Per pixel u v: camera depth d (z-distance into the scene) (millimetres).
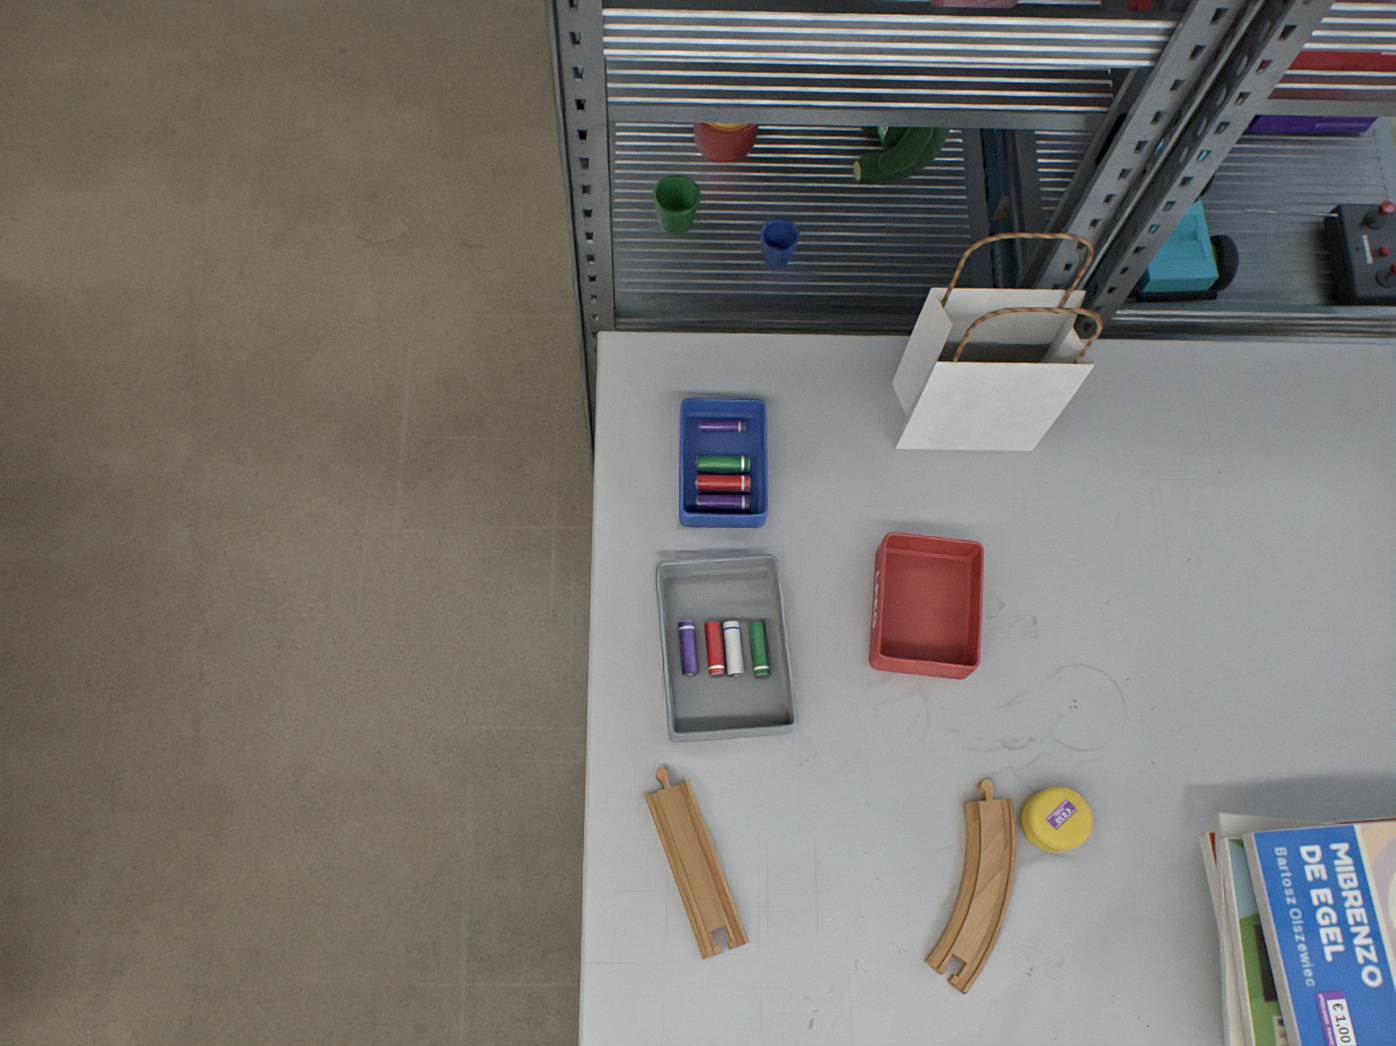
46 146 2051
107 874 1686
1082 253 1073
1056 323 1017
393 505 1866
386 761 1744
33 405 1903
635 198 1397
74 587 1813
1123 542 1075
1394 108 979
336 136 2071
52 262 1982
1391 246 1358
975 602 1026
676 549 1063
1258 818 954
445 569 1836
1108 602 1057
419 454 1893
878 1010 949
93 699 1762
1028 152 1429
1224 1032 911
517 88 2110
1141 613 1055
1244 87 901
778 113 961
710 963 957
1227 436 1109
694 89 960
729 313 1214
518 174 2056
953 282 951
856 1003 950
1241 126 942
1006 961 962
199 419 1902
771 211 1396
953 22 833
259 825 1712
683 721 1012
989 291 969
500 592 1827
